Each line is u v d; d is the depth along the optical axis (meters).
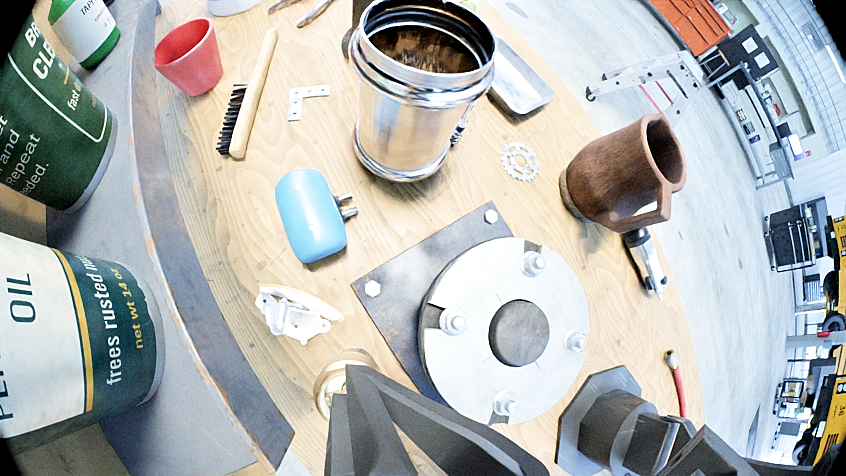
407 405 0.082
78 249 0.073
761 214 2.625
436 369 0.227
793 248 1.978
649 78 1.224
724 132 2.565
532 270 0.249
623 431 0.286
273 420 0.090
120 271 0.070
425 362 0.231
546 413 0.352
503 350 0.232
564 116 0.450
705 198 1.943
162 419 0.075
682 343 0.440
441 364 0.229
